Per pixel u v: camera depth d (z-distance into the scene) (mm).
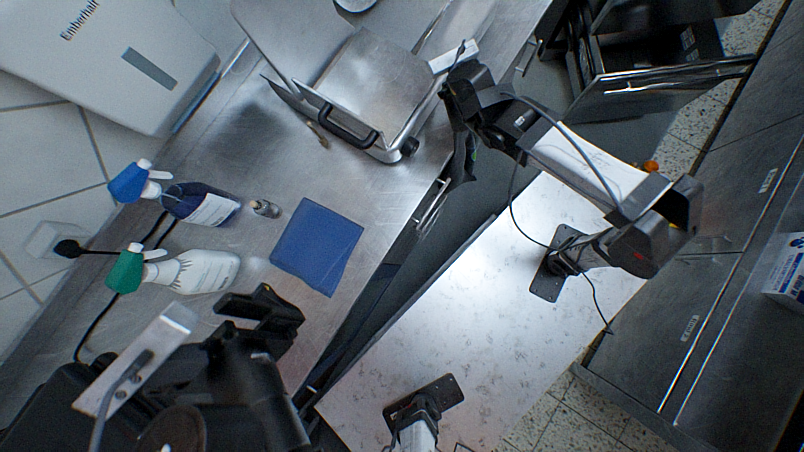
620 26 1185
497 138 459
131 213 770
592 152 395
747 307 933
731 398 899
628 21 1163
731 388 903
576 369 1413
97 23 455
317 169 788
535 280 773
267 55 532
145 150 731
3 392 738
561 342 756
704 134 1619
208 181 802
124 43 496
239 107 829
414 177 769
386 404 759
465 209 1636
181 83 607
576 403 1463
